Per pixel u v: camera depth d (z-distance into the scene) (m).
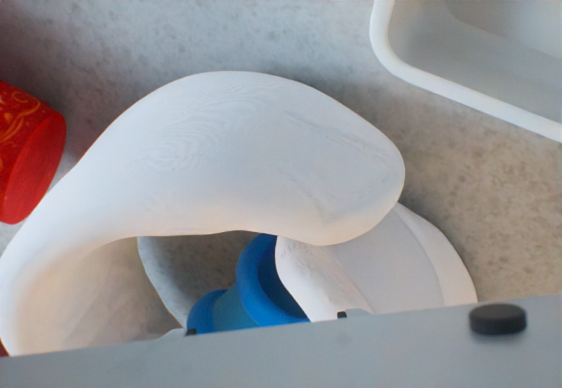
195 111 0.252
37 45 0.314
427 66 0.231
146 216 0.232
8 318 0.270
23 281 0.255
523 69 0.234
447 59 0.235
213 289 0.356
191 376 0.079
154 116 0.258
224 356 0.084
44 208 0.251
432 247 0.273
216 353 0.085
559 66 0.232
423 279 0.265
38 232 0.246
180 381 0.078
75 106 0.325
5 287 0.260
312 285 0.245
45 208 0.250
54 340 0.287
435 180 0.276
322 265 0.249
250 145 0.236
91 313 0.308
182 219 0.231
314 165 0.235
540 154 0.254
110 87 0.312
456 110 0.257
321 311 0.247
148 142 0.244
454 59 0.235
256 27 0.270
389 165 0.245
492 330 0.081
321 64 0.268
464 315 0.089
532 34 0.231
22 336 0.275
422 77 0.230
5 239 0.397
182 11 0.278
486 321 0.082
